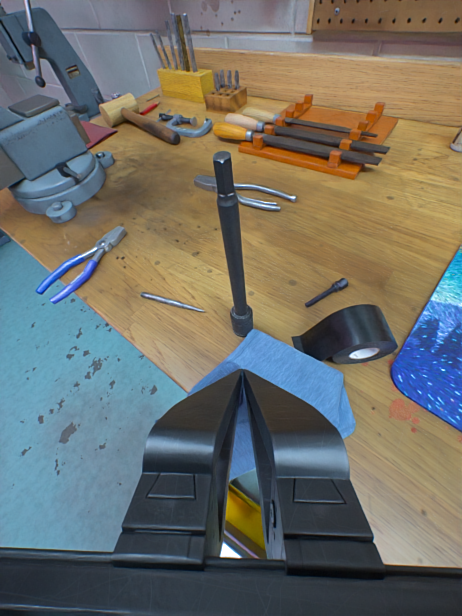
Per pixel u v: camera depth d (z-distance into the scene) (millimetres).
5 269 1787
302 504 56
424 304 288
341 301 303
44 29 782
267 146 508
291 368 249
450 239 337
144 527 53
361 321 222
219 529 83
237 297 228
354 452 218
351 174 428
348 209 393
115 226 436
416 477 204
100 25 876
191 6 653
